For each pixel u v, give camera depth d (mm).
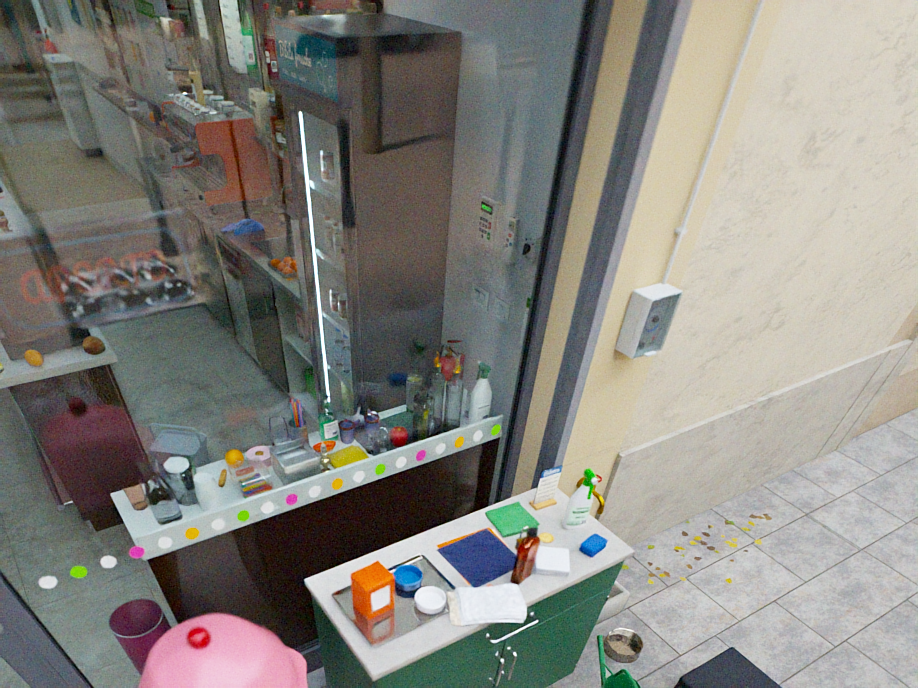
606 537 2081
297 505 2144
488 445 2469
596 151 1608
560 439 2271
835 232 2357
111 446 3058
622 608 3064
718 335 2432
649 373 2365
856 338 3115
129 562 3216
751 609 3126
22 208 6619
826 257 2446
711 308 2280
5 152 7948
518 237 2434
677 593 3184
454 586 1888
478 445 2436
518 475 2529
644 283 1991
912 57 1909
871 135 2067
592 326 1871
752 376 2818
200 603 2237
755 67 1626
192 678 1375
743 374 2760
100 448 3035
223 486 2168
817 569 3331
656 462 2860
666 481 3061
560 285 1906
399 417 2479
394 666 1713
